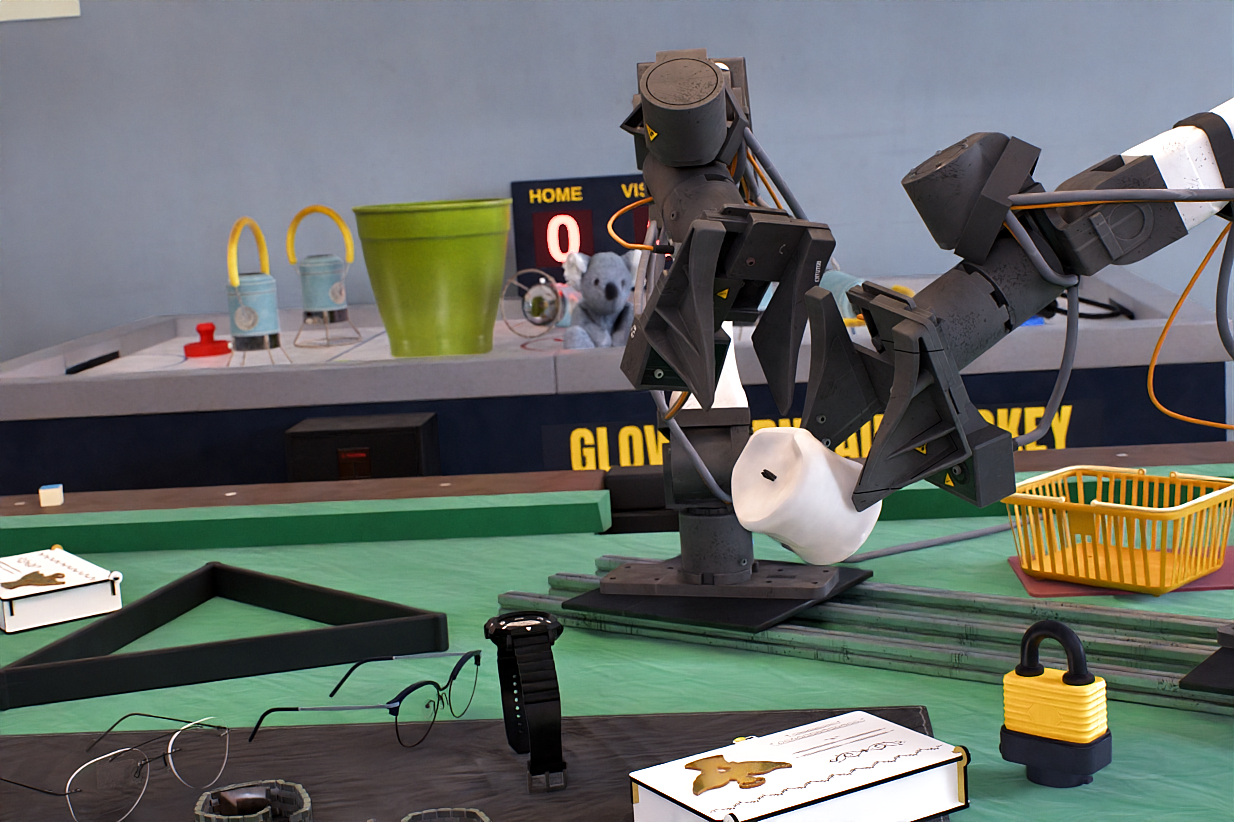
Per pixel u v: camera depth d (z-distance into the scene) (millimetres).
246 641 1498
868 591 1580
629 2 4014
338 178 4136
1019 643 1428
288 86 4114
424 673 1481
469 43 4061
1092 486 1883
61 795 1161
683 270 1218
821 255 1234
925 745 1137
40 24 4145
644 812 1115
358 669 1505
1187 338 2884
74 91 4162
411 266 3300
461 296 3329
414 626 1531
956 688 1358
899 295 1153
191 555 1971
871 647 1417
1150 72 3934
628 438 2999
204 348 3683
